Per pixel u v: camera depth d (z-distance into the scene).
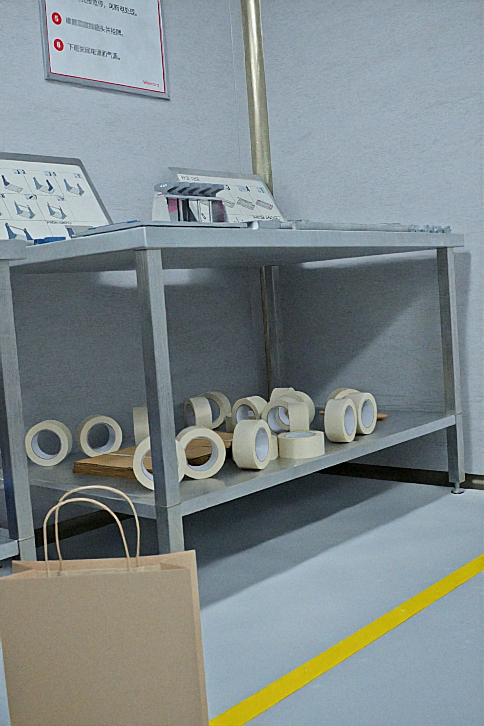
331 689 1.363
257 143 3.073
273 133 3.046
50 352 2.404
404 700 1.307
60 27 2.421
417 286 2.719
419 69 2.629
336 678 1.402
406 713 1.266
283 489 2.810
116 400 2.586
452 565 1.924
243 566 2.032
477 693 1.310
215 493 1.760
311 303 3.013
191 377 2.829
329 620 1.655
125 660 1.053
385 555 2.035
